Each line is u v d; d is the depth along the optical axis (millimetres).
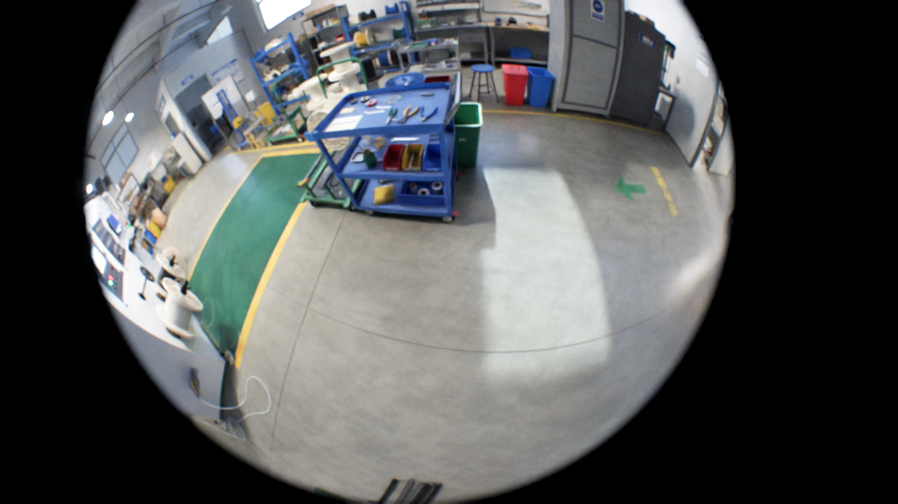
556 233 1121
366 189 1575
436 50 3602
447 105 896
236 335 910
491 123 2067
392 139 1376
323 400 635
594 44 1217
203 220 2033
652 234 756
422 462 274
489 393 588
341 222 1568
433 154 1183
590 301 742
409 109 1001
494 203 1407
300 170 2186
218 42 2976
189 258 1550
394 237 1392
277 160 2503
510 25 2591
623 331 477
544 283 937
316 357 857
